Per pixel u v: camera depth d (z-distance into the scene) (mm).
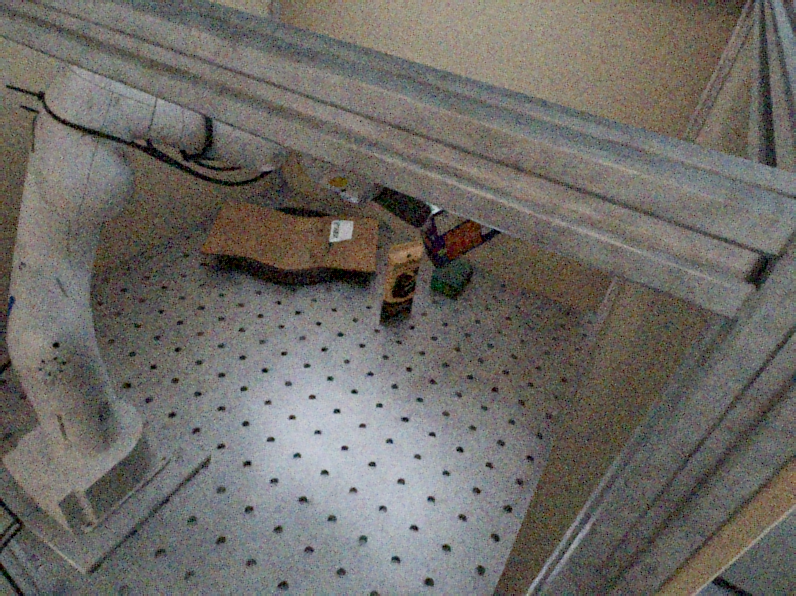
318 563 665
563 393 954
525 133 87
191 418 808
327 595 637
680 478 111
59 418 585
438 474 789
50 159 432
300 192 1397
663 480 108
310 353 949
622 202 84
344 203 1340
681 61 838
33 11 140
